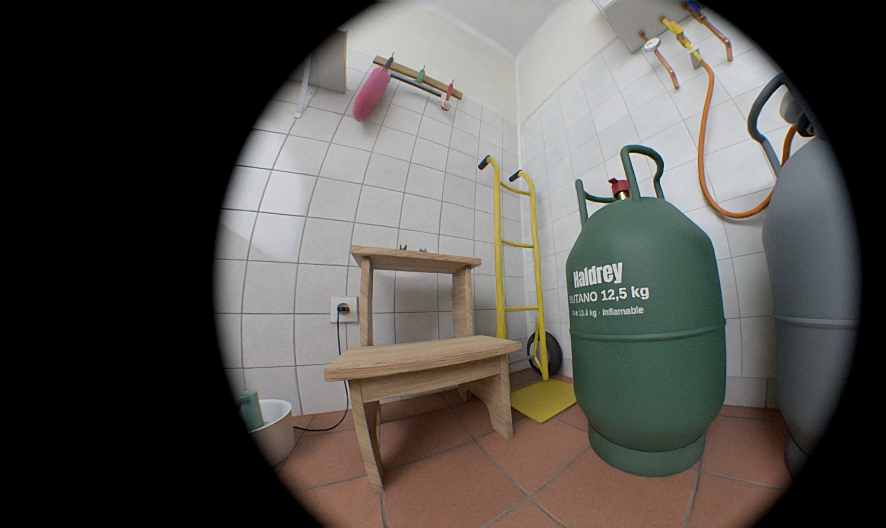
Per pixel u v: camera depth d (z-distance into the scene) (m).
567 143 0.776
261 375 0.265
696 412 0.195
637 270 0.238
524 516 0.179
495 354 0.351
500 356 0.385
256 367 0.260
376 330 0.512
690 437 0.204
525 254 0.978
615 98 0.582
